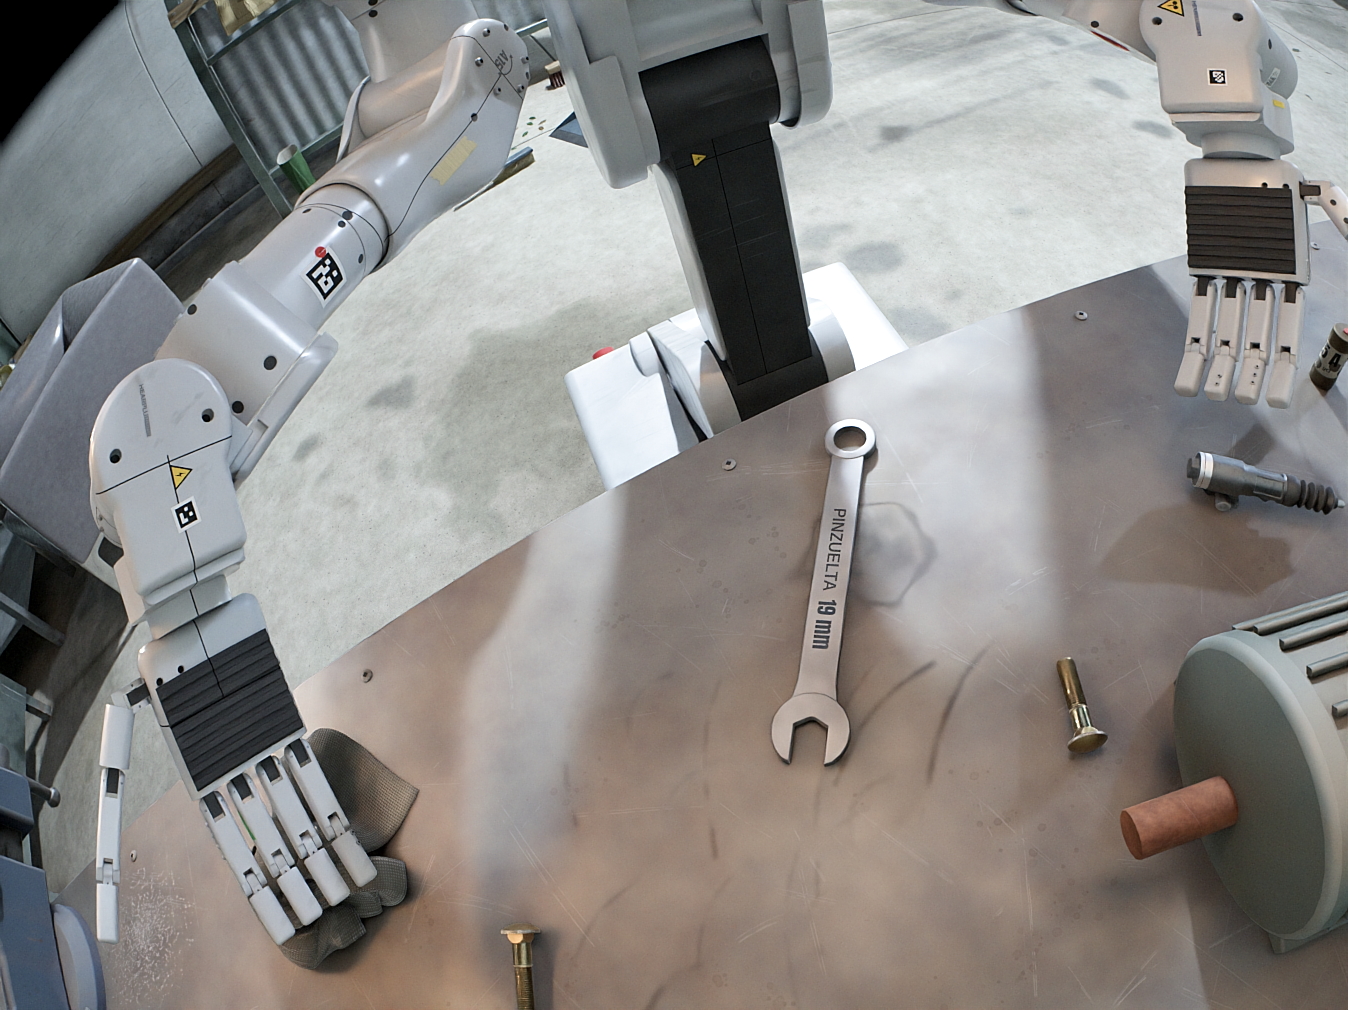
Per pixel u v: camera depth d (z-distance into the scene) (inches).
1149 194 71.56
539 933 17.83
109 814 11.15
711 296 31.11
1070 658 18.60
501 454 64.90
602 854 18.29
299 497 65.94
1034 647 19.16
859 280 68.33
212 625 12.86
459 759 19.14
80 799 58.58
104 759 11.07
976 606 19.53
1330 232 23.51
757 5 19.20
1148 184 72.14
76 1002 16.53
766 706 19.08
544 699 19.45
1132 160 73.61
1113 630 19.19
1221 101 13.26
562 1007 17.33
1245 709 13.03
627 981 17.45
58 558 64.12
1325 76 83.72
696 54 20.73
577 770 18.89
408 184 14.82
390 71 14.35
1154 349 21.69
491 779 18.94
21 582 58.18
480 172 16.54
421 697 19.69
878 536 20.20
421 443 66.21
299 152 69.77
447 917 18.02
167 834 19.05
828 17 87.99
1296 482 18.77
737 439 21.30
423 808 18.83
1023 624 19.34
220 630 13.02
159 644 11.91
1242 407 20.99
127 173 61.95
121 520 9.82
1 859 15.24
